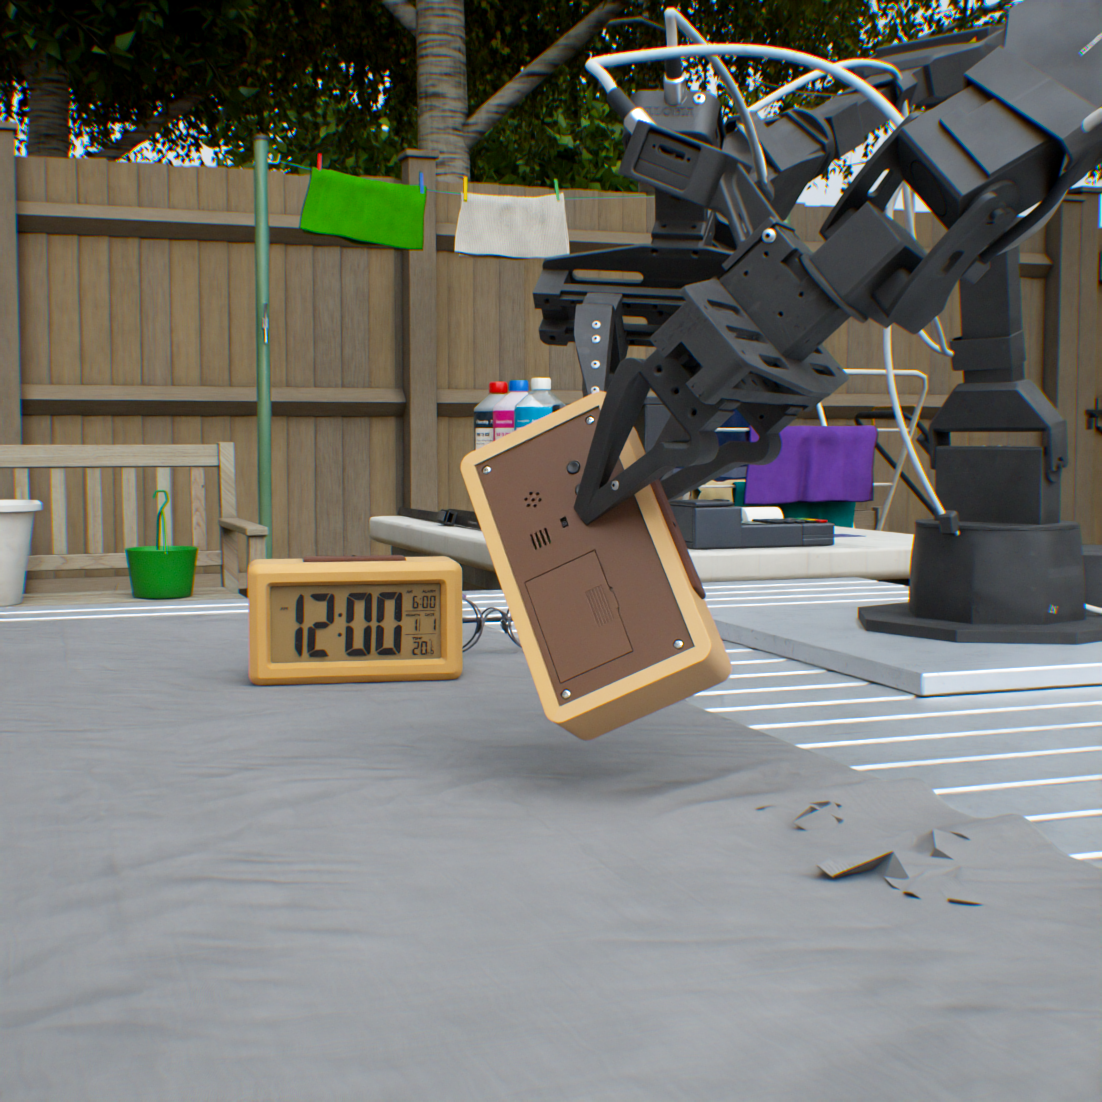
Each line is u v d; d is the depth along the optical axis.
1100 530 6.603
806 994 0.444
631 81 10.787
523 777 0.727
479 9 9.714
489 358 5.634
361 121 10.094
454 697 0.904
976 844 0.591
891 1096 0.376
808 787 0.678
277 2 9.402
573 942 0.490
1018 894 0.541
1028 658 1.021
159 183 5.176
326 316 5.410
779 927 0.505
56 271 5.082
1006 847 0.594
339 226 4.640
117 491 5.199
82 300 5.118
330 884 0.553
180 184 5.204
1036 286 6.479
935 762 0.770
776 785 0.710
